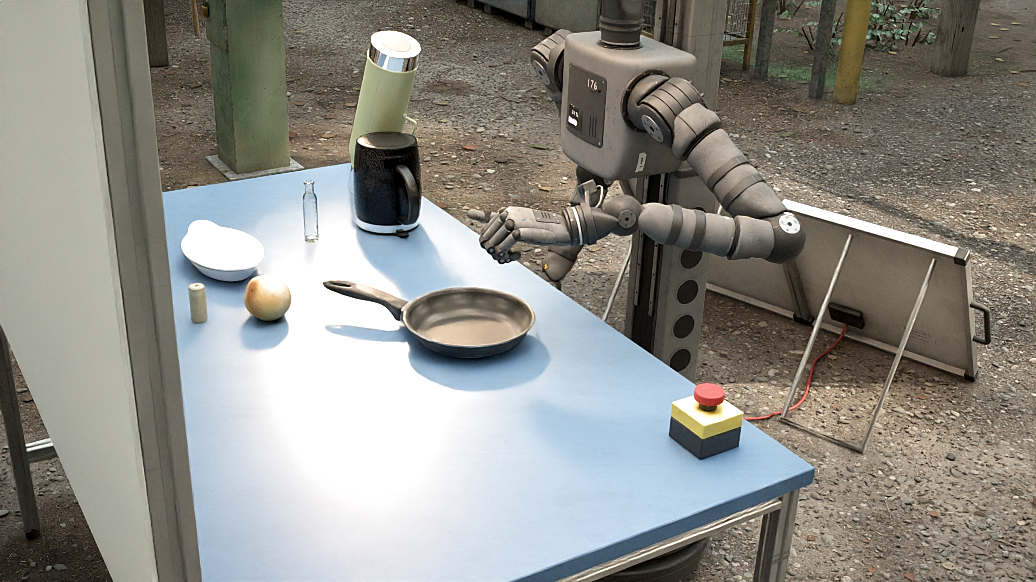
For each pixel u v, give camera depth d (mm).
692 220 1740
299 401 1612
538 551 1329
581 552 1329
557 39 2142
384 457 1493
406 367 1709
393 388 1653
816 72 5713
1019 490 2706
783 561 1566
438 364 1721
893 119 5483
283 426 1552
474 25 7005
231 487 1422
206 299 1893
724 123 5329
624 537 1357
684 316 2240
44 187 1117
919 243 2799
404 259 2065
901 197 4513
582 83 2008
